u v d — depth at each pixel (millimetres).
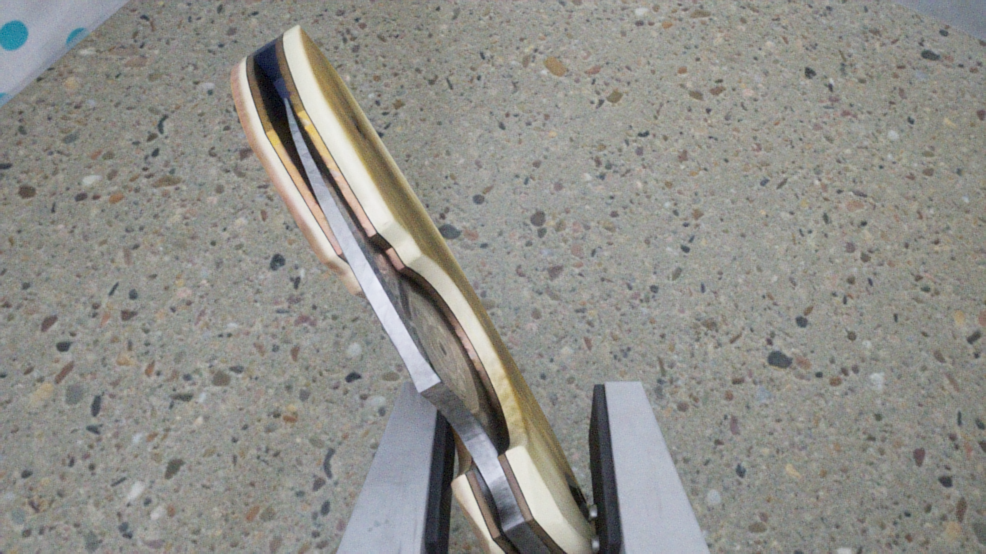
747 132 391
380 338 321
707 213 365
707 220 363
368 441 300
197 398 303
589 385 318
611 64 406
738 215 365
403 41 403
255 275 331
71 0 369
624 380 321
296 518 284
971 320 347
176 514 282
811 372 329
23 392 299
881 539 297
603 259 348
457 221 352
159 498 284
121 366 307
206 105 373
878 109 405
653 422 129
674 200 367
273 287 329
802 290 348
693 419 315
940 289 354
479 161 369
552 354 324
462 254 344
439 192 359
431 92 387
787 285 349
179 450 293
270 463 293
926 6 1599
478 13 417
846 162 386
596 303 337
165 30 394
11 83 362
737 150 384
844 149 390
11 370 303
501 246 347
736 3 436
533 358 322
